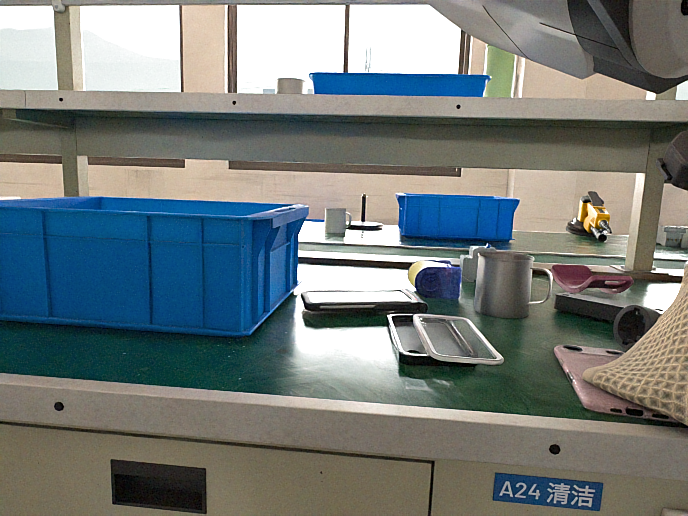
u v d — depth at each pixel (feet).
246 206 2.701
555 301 2.398
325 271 3.253
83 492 1.486
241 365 1.588
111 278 1.862
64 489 1.491
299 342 1.829
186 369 1.540
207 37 14.302
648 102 2.674
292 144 3.539
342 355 1.709
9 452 1.492
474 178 14.102
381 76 2.902
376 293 2.414
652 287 3.087
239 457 1.409
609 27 0.378
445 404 1.357
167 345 1.750
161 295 1.847
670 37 0.379
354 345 1.816
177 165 15.255
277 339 1.854
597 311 2.258
